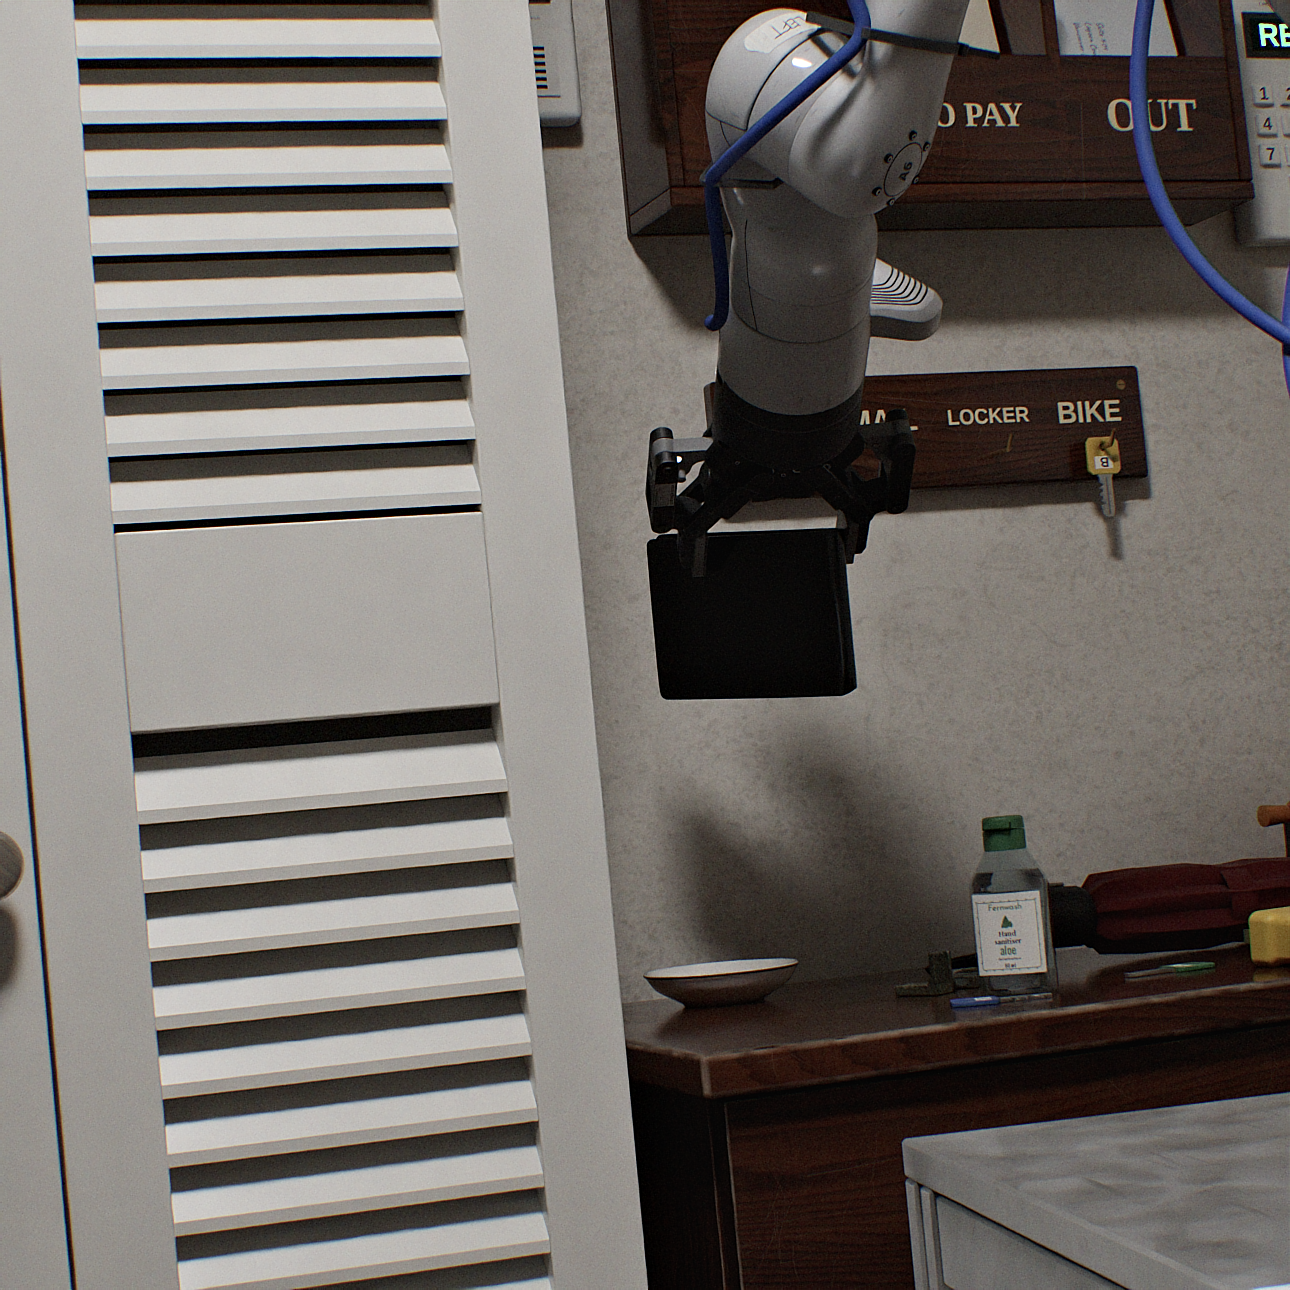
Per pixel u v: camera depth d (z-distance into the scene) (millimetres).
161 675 1200
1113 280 1790
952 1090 1323
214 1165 1206
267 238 1233
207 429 1221
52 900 1177
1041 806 1742
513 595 1255
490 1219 1238
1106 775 1759
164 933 1197
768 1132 1291
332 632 1226
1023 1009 1344
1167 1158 978
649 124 1627
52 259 1199
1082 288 1782
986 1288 994
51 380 1195
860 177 1196
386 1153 1229
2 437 1193
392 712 1233
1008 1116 1332
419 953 1240
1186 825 1775
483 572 1251
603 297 1674
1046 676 1750
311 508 1230
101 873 1185
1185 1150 993
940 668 1727
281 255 1582
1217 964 1496
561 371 1271
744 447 1376
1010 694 1741
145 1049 1185
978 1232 999
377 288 1252
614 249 1678
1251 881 1609
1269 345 1824
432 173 1261
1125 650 1770
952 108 1666
